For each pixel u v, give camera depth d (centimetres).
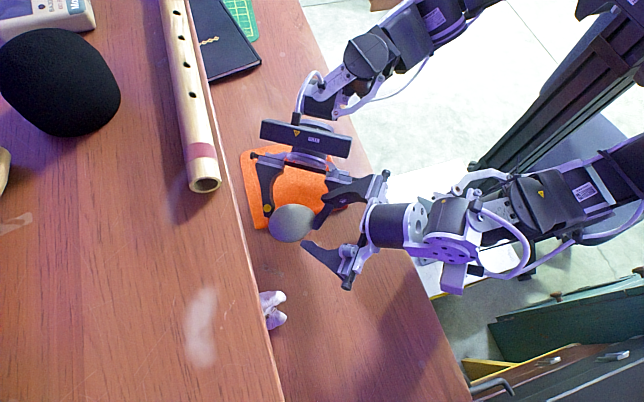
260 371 18.9
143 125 25.3
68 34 22.5
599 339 87.9
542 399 57.3
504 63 196.2
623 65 41.8
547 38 207.8
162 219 22.3
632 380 58.0
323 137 44.3
